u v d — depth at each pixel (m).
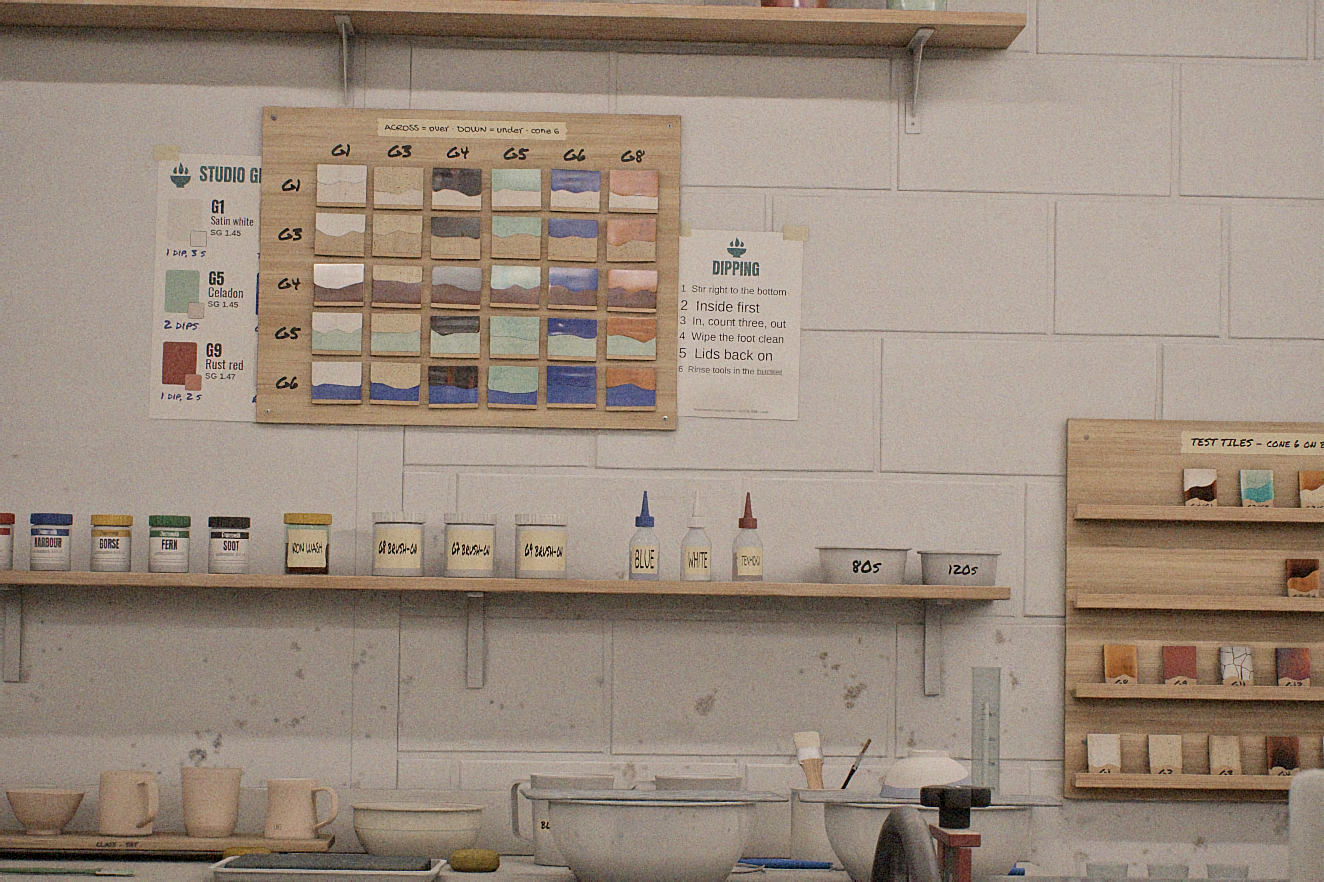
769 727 5.386
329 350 5.369
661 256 5.406
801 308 5.423
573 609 5.384
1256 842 5.409
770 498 5.406
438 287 5.381
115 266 5.380
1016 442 5.427
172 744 5.344
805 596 5.263
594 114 5.413
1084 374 5.437
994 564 5.295
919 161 5.444
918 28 5.285
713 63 5.438
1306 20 5.484
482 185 5.400
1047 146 5.454
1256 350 5.451
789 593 5.225
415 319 5.376
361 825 5.128
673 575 5.393
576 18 5.243
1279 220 5.464
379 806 5.253
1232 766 5.378
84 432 5.364
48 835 5.137
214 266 5.385
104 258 5.380
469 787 5.361
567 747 5.372
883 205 5.438
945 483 5.419
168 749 5.343
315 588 5.197
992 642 5.408
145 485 5.364
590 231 5.395
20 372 5.365
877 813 4.713
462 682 5.370
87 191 5.384
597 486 5.395
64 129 5.388
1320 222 5.467
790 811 5.359
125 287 5.379
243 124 5.401
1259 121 5.472
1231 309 5.453
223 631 5.357
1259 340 5.456
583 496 5.393
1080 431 5.415
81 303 5.375
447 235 5.385
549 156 5.407
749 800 4.730
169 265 5.382
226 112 5.400
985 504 5.420
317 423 5.370
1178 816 5.406
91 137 5.389
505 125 5.406
